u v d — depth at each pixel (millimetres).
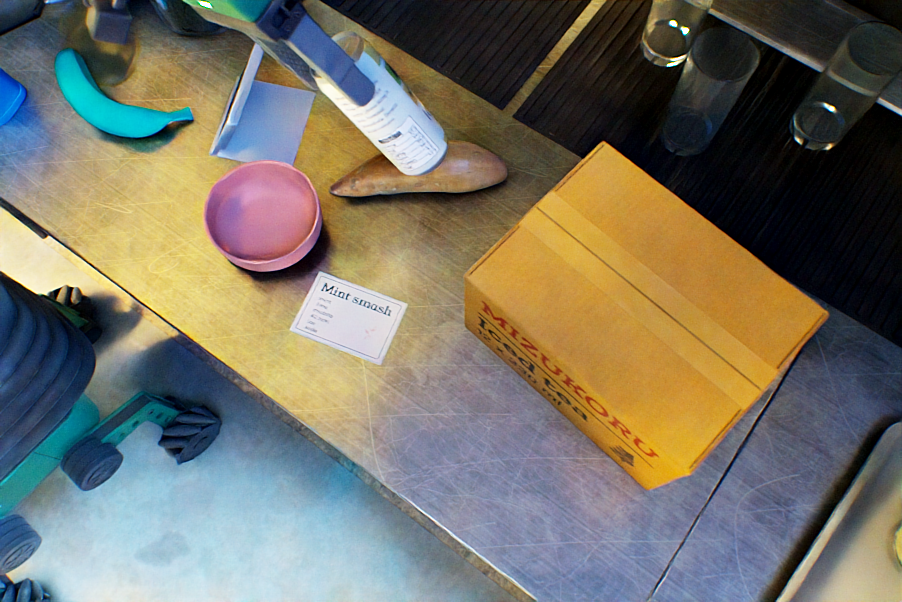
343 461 1670
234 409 1711
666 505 761
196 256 860
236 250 844
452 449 783
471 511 762
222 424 1700
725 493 763
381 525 1622
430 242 860
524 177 884
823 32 882
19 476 1371
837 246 845
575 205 706
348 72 635
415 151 725
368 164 850
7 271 1833
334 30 957
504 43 941
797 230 849
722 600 731
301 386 808
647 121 903
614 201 706
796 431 782
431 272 848
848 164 878
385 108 685
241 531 1624
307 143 905
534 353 699
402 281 845
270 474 1662
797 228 850
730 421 637
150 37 959
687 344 659
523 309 673
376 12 962
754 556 743
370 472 777
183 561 1607
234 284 848
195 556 1610
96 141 911
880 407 788
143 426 1703
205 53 950
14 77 944
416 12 958
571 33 948
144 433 1697
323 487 1650
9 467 1318
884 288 828
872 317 815
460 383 805
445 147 744
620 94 916
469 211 871
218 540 1619
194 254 861
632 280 680
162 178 893
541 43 939
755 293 674
